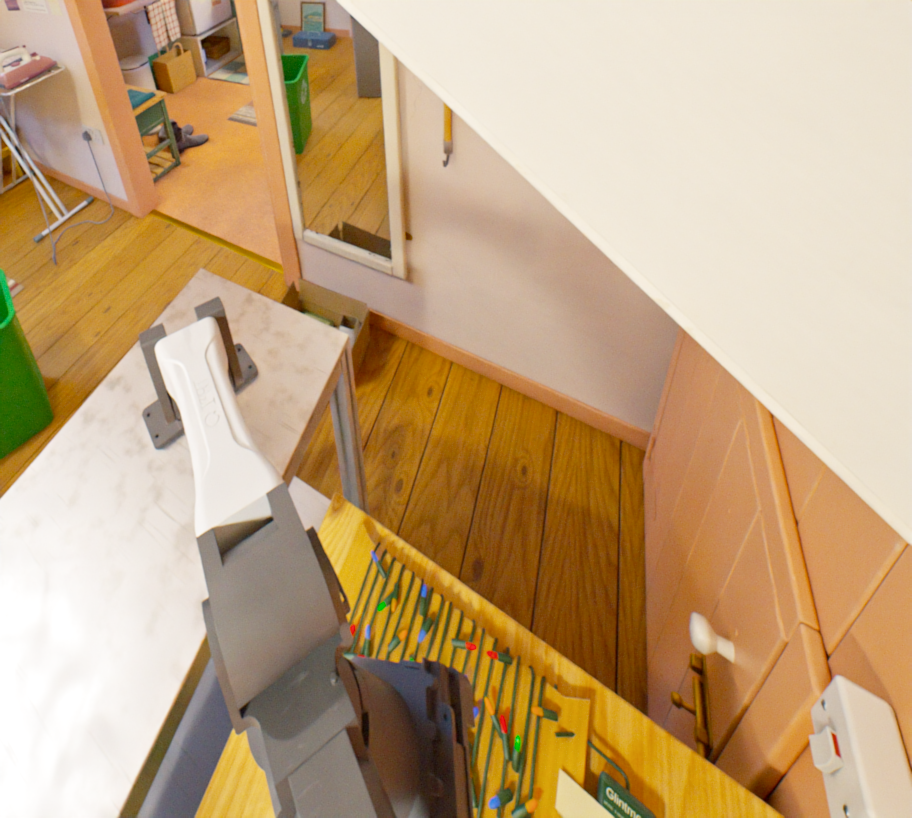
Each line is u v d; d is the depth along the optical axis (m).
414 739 0.306
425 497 1.267
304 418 0.759
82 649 0.568
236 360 0.513
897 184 0.133
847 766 0.335
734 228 0.161
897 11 0.121
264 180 2.642
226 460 0.351
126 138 2.362
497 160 1.208
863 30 0.125
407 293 1.588
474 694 0.500
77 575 0.630
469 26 0.187
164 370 0.458
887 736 0.333
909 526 0.165
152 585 0.609
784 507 0.516
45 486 0.731
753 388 0.178
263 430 0.753
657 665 0.888
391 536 0.637
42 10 2.267
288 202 1.749
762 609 0.521
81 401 1.662
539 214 1.199
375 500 1.278
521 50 0.179
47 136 2.840
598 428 1.339
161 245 2.303
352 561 0.608
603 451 1.294
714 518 0.698
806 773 0.435
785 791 0.464
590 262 1.170
